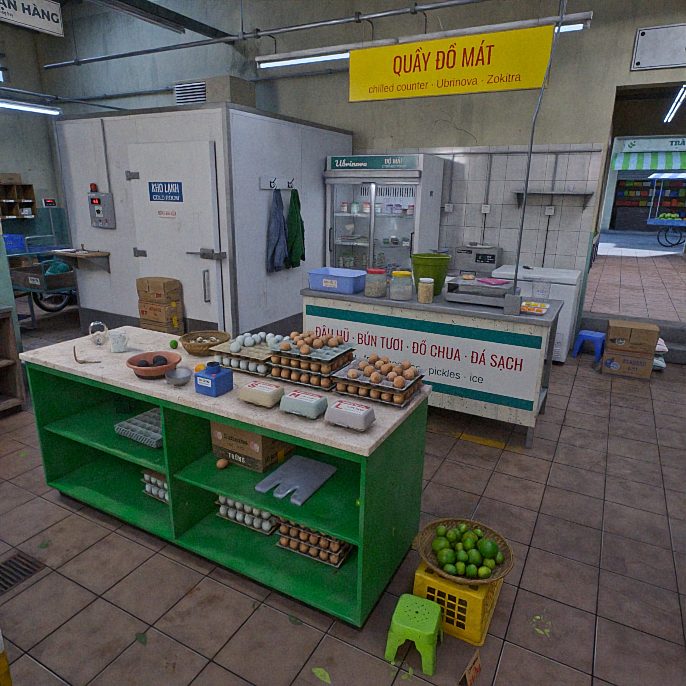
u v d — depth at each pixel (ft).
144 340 8.880
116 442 8.005
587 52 15.640
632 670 5.818
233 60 21.679
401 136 19.033
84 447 9.279
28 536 7.886
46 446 8.617
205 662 5.832
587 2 15.333
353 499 6.621
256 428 6.025
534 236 17.650
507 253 18.222
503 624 6.412
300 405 5.847
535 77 9.907
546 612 6.608
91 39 25.251
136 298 17.155
